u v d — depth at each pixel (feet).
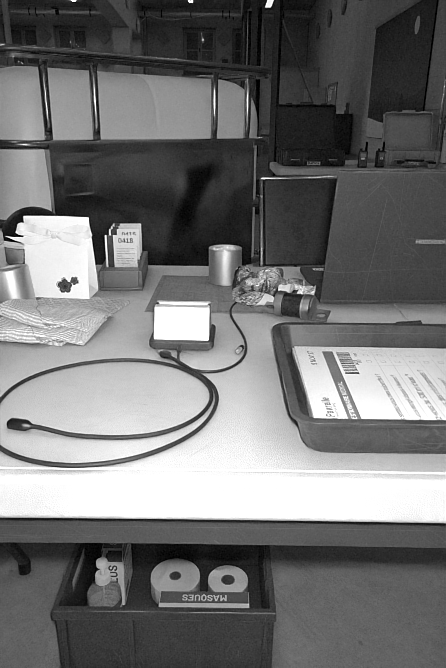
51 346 2.469
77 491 1.588
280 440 1.761
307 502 1.596
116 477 1.587
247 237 6.870
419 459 1.671
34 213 3.256
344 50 40.357
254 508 1.604
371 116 32.258
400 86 26.972
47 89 4.997
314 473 1.607
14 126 5.058
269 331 2.674
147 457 1.665
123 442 1.741
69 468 1.613
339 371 2.127
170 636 3.588
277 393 2.065
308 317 2.772
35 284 3.080
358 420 1.614
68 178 5.284
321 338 2.386
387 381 2.050
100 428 1.818
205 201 6.333
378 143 30.935
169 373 2.218
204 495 1.590
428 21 23.394
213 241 6.559
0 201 5.345
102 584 3.723
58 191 5.258
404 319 2.860
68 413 1.909
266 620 3.509
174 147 5.906
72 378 2.167
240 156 6.469
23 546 4.813
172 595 3.948
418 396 1.940
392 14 28.750
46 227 3.029
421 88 24.064
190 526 1.762
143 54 58.084
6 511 1.611
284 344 2.371
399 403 1.890
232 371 2.242
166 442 1.743
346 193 2.697
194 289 3.316
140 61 5.423
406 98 26.040
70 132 5.299
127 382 2.138
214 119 6.175
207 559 4.593
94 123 5.359
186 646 3.616
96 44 58.853
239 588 4.267
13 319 2.551
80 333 2.537
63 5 57.383
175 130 5.987
